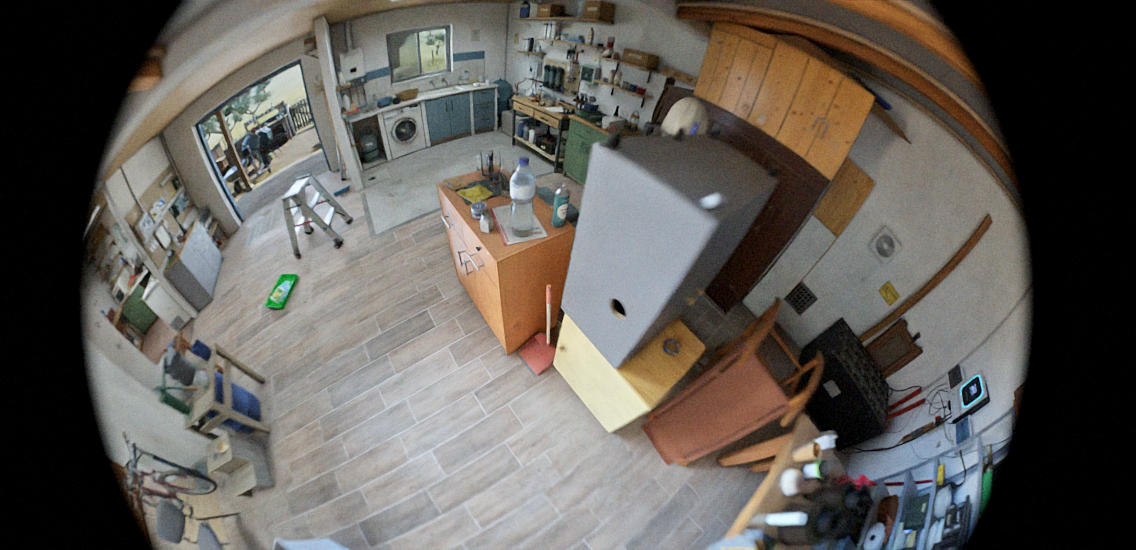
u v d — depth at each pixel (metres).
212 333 1.383
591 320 1.111
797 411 0.799
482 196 1.384
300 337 1.674
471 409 1.620
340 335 1.766
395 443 1.397
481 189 1.407
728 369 1.202
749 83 1.166
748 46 0.991
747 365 1.115
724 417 1.227
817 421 1.585
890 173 0.813
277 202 2.799
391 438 1.411
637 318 0.860
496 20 3.019
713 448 1.278
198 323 1.358
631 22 1.903
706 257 0.709
